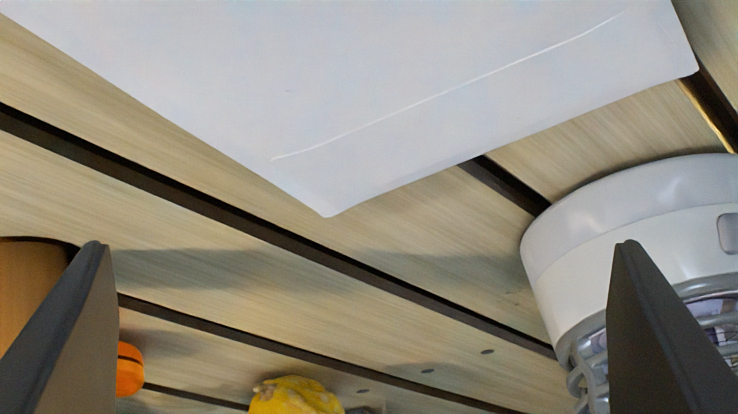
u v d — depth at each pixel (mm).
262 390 559
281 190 378
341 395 636
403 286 493
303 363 566
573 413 785
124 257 409
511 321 554
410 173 347
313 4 257
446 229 431
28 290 382
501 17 275
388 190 361
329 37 270
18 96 297
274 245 419
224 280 445
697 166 390
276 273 446
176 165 350
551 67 302
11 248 387
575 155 386
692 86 356
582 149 382
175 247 407
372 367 591
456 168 383
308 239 436
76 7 242
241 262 430
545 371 657
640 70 314
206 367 549
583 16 282
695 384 102
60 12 244
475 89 306
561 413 777
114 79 276
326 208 366
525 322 560
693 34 319
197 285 445
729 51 332
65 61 286
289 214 397
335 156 328
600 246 395
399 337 549
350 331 529
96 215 373
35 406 100
